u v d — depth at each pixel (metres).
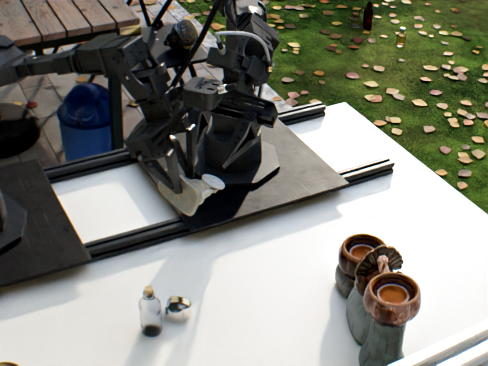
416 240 1.689
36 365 1.225
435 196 1.841
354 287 1.456
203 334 1.366
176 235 1.585
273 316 1.434
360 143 2.005
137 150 1.078
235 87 1.095
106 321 1.352
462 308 1.515
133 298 1.417
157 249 1.551
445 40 4.577
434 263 1.628
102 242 1.500
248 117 1.241
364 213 1.751
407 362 0.576
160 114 1.120
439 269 1.612
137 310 1.391
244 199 1.679
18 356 1.233
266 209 1.663
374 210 1.766
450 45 4.524
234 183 1.710
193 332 1.366
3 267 1.371
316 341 1.392
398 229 1.715
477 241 1.709
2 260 1.387
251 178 1.735
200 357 1.316
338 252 1.503
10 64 1.183
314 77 3.986
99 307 1.380
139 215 1.637
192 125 1.187
